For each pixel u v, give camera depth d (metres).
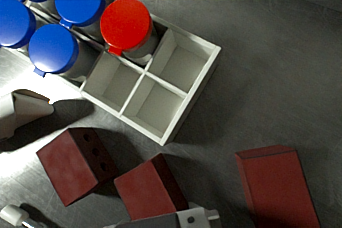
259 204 0.193
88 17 0.206
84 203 0.281
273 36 0.249
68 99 0.298
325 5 0.238
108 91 0.281
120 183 0.220
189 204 0.229
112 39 0.200
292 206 0.187
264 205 0.192
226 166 0.249
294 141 0.237
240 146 0.247
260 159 0.195
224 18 0.262
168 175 0.242
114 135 0.280
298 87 0.240
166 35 0.223
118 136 0.279
